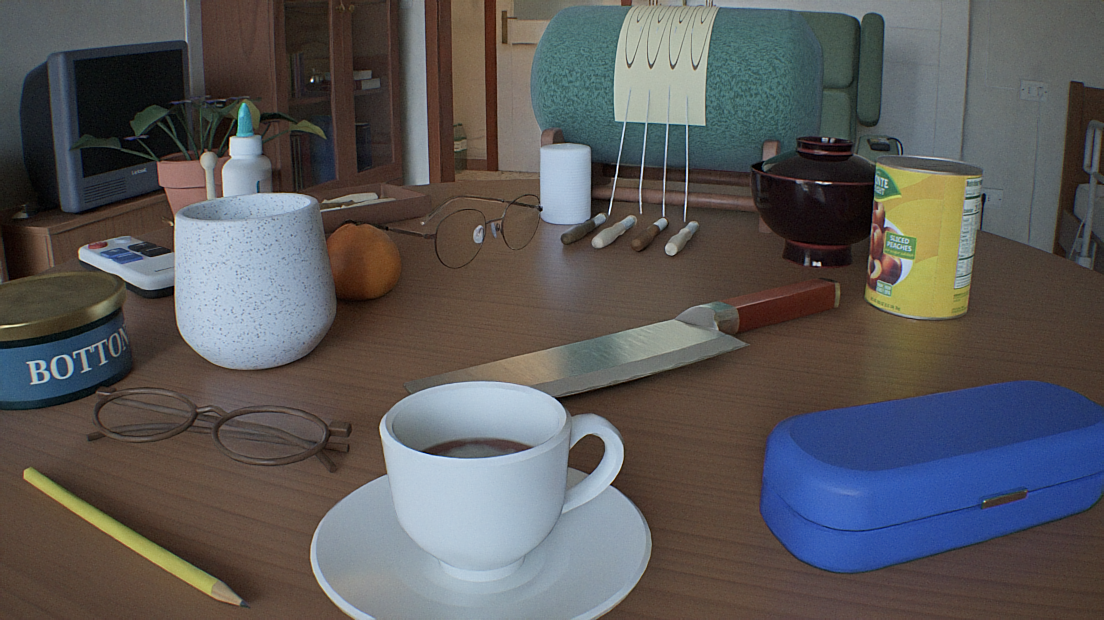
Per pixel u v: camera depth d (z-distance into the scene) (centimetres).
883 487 28.2
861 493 28.1
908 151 324.9
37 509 32.7
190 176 75.4
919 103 317.8
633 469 37.4
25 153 231.1
